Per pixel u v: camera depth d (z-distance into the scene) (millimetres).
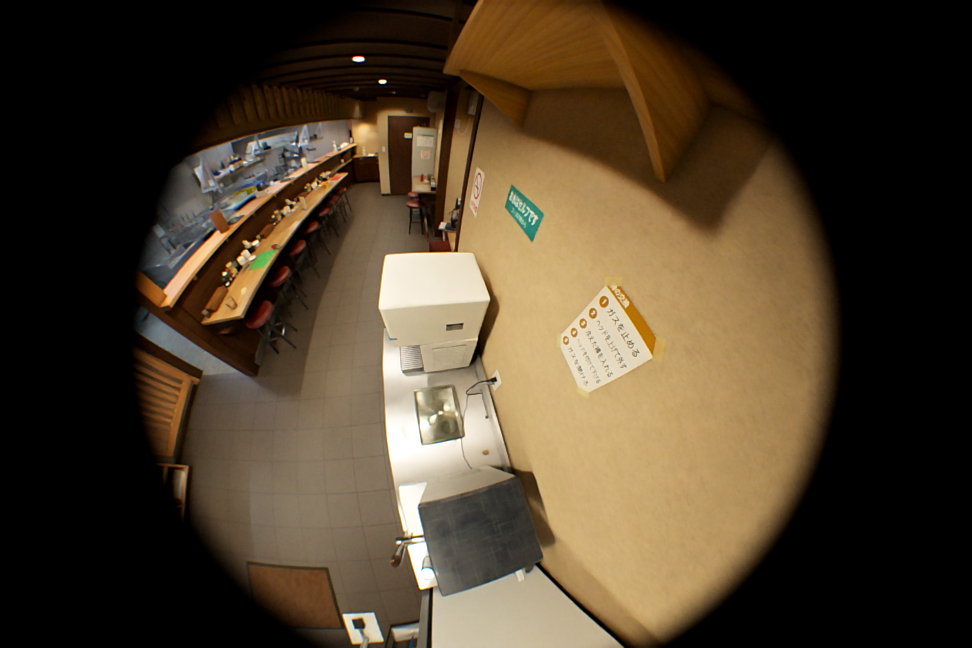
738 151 70
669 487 183
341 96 1750
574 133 272
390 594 720
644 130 118
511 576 507
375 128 3532
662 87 68
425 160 2805
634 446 256
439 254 737
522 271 575
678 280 184
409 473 758
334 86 1133
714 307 144
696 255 155
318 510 952
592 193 285
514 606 336
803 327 56
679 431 186
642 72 62
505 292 711
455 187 2625
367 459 1329
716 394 143
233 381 1183
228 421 975
